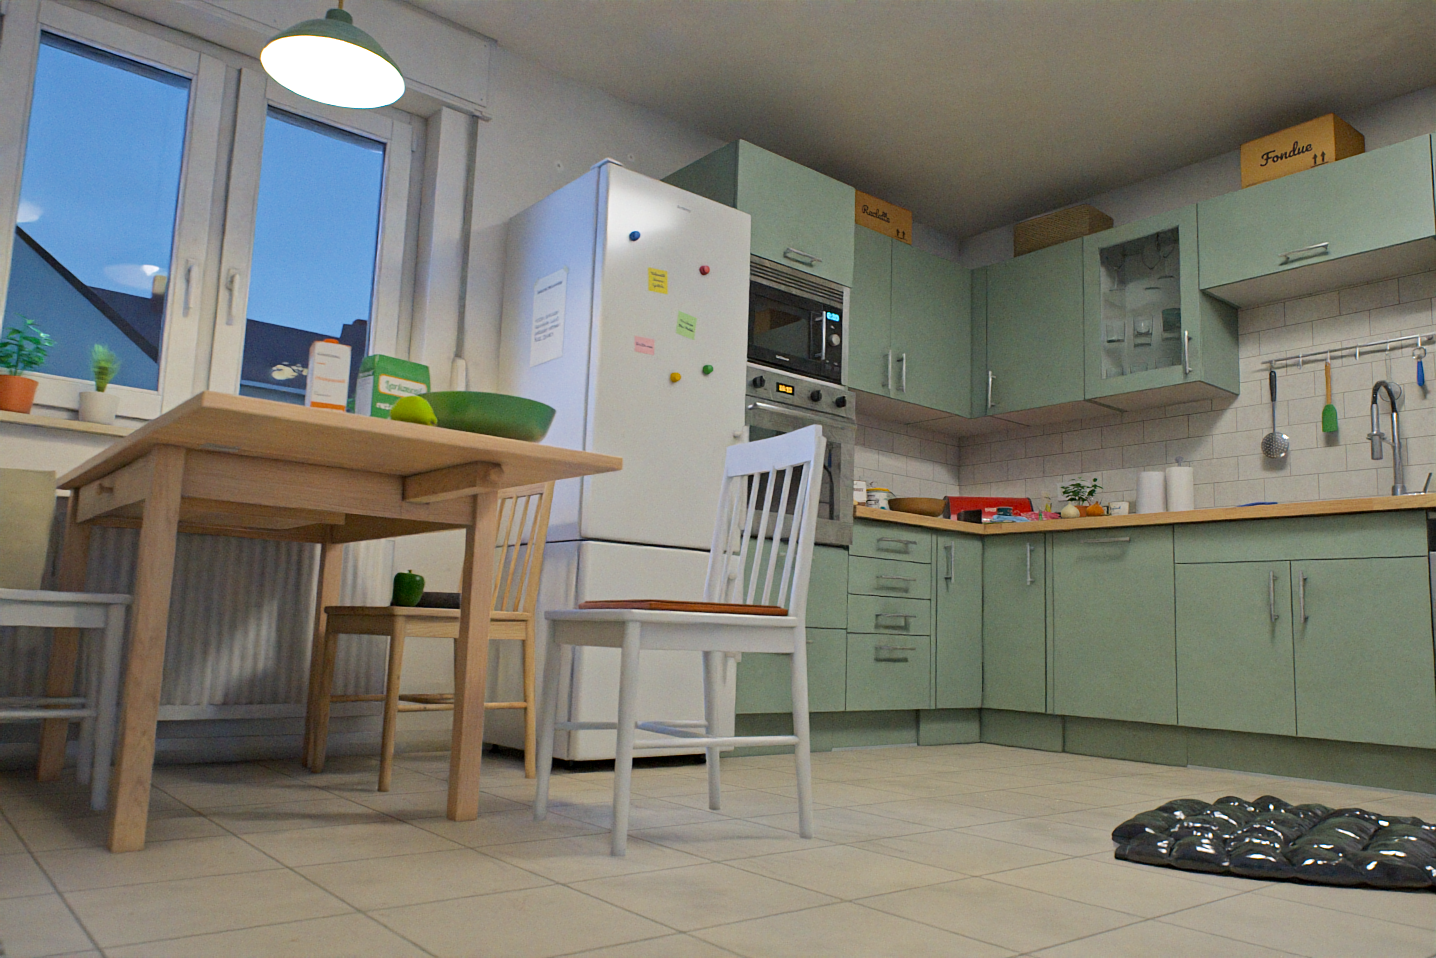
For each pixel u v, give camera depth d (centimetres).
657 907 158.9
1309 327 406.9
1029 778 328.5
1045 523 417.2
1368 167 365.8
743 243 357.8
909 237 468.3
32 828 200.2
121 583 278.9
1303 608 339.4
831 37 366.9
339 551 305.0
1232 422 425.9
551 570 323.0
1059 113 413.7
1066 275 455.7
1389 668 322.1
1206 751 368.6
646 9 354.3
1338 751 336.3
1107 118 416.3
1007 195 490.9
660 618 202.4
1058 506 483.8
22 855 177.9
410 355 361.3
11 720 261.1
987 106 410.3
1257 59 371.2
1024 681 421.1
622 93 410.2
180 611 287.9
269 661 301.1
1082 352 445.3
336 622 289.0
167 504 191.3
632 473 320.5
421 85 355.3
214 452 198.5
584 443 317.9
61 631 259.7
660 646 203.8
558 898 162.1
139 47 313.2
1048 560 418.9
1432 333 370.6
